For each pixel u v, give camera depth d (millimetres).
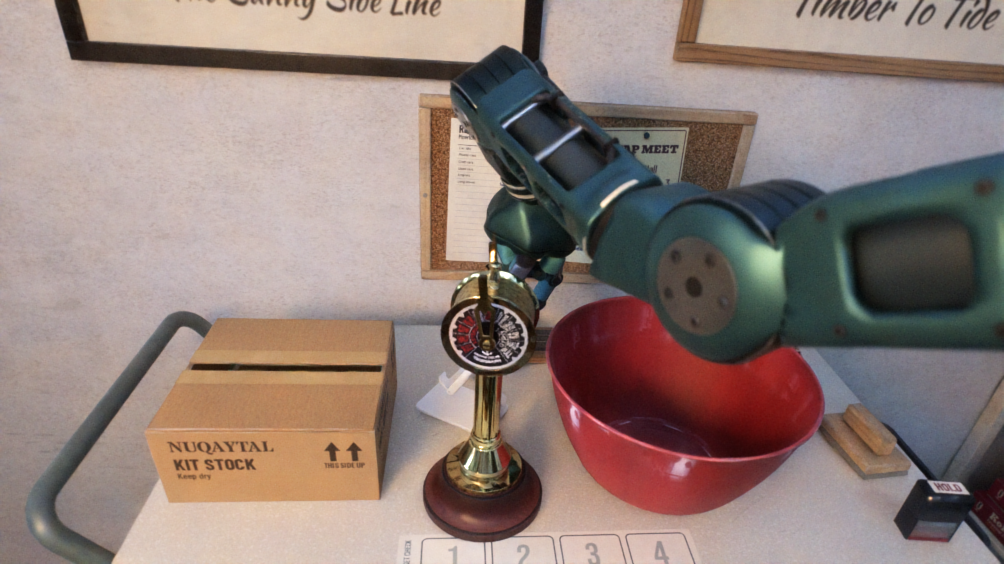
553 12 747
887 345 249
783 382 671
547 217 561
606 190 382
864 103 840
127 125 775
